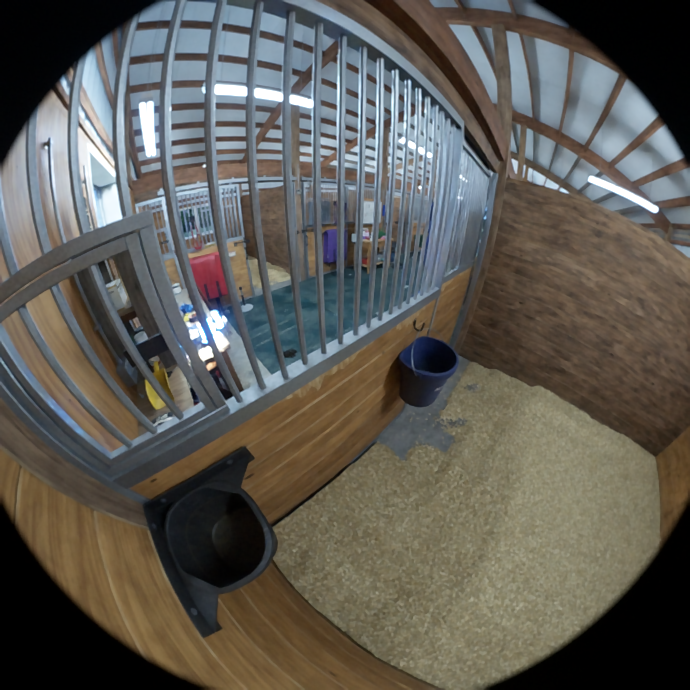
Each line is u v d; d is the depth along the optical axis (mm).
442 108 490
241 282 3675
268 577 561
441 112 516
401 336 1031
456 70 343
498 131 871
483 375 2230
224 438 476
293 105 2492
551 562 460
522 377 1992
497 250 1741
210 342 369
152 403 612
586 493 763
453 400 1961
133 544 168
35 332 98
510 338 1982
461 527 939
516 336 1917
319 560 773
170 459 352
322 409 778
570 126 1194
